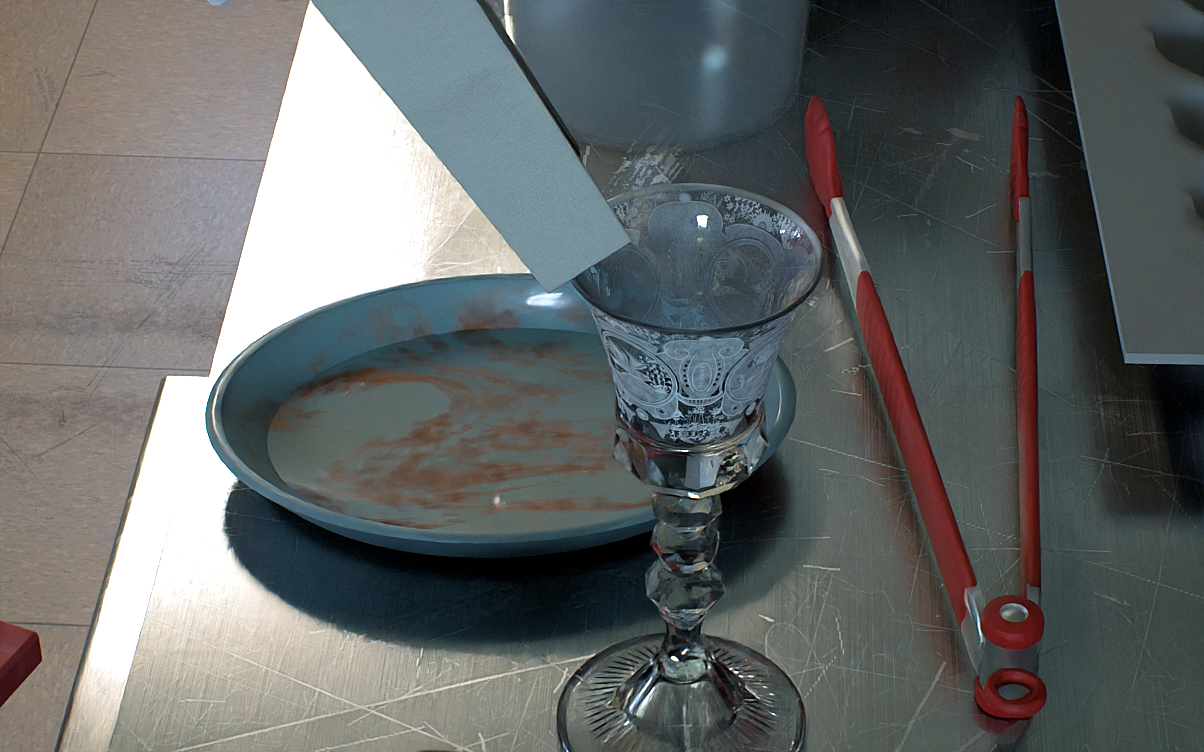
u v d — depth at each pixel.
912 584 0.818
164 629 0.801
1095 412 0.880
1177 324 0.860
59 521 2.236
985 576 0.821
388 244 0.945
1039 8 1.065
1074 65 0.973
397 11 0.581
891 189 0.972
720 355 0.672
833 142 0.944
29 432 2.321
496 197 0.624
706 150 0.990
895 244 0.948
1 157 2.629
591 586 0.817
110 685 0.857
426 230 0.952
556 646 0.797
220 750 0.765
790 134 0.998
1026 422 0.836
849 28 1.053
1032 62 1.036
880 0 1.069
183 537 0.832
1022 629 0.759
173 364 2.391
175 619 0.805
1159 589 0.817
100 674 0.861
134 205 2.571
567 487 0.842
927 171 0.981
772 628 0.804
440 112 0.602
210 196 2.583
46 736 2.055
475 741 0.768
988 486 0.852
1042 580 0.820
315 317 0.883
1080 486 0.852
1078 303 0.923
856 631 0.803
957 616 0.792
